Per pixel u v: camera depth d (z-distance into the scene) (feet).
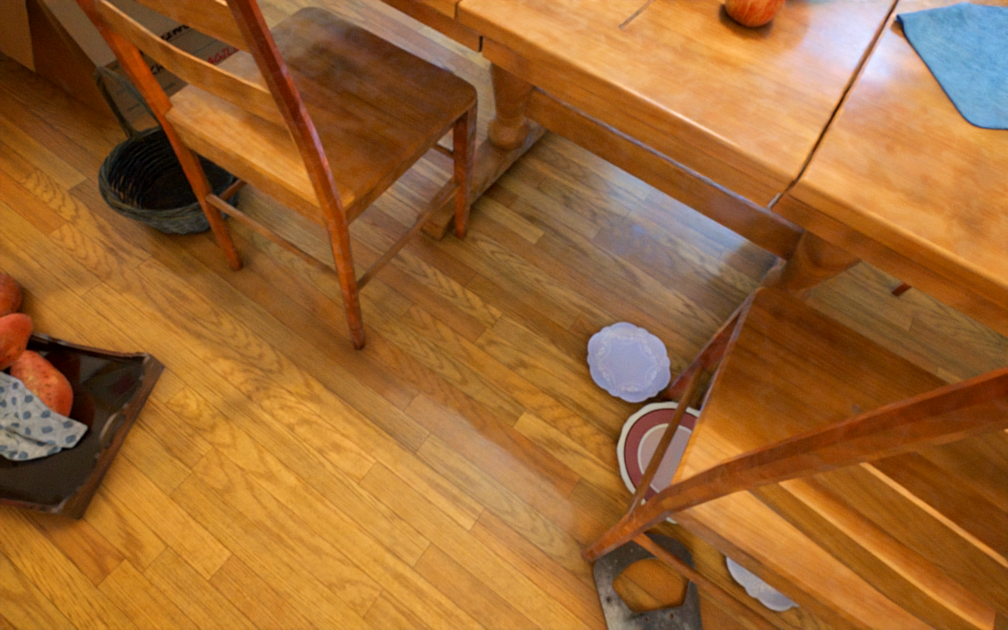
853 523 2.251
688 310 4.505
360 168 2.956
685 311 4.496
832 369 2.625
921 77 2.213
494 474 3.645
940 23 2.408
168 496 3.360
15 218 4.254
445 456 3.671
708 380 4.189
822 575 2.132
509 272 4.504
